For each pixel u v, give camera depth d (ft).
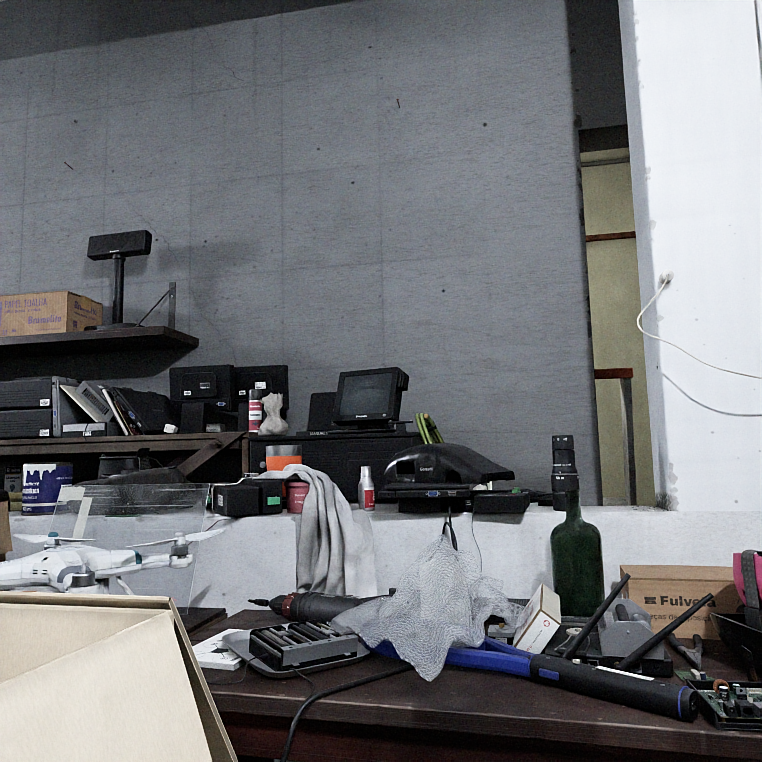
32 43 7.664
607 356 10.327
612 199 10.594
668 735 2.280
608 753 2.360
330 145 6.725
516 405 6.033
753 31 4.188
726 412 3.960
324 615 3.617
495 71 6.449
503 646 3.009
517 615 3.725
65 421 6.045
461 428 6.113
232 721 2.774
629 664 2.745
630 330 10.300
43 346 6.547
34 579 2.982
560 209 6.159
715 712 2.269
